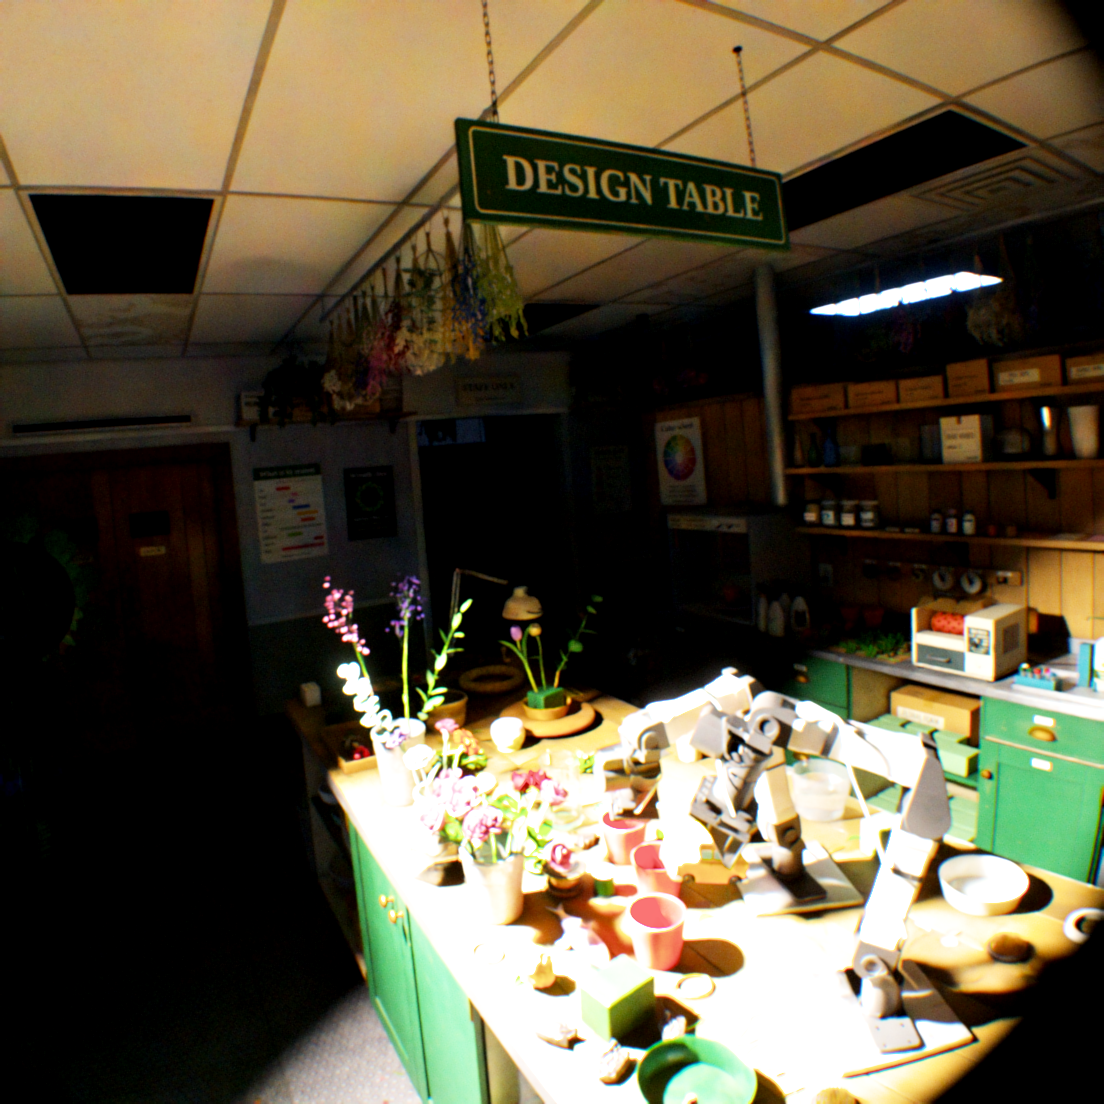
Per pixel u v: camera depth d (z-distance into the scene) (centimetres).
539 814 174.3
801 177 230.1
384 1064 191.9
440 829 127.5
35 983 227.5
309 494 508.7
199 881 299.7
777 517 345.7
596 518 615.9
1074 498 237.7
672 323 441.8
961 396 261.5
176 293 314.3
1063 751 197.8
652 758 124.4
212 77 146.2
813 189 242.3
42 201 196.2
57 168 178.6
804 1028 94.5
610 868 139.1
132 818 364.5
